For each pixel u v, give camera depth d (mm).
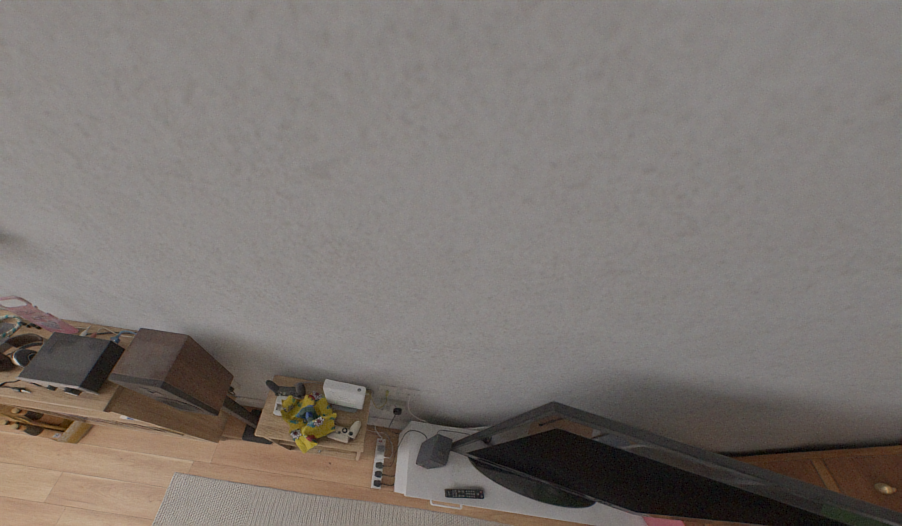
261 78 255
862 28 187
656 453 509
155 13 227
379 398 1116
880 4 178
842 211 287
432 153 291
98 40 247
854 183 264
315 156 311
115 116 302
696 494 628
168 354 676
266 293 564
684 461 501
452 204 339
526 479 1058
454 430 1157
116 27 238
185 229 437
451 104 253
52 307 770
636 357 586
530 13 201
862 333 435
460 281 456
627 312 467
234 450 1447
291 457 1451
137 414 821
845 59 199
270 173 336
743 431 885
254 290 561
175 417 990
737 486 519
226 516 1301
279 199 366
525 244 375
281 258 466
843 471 821
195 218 414
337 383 783
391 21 213
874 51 195
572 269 402
